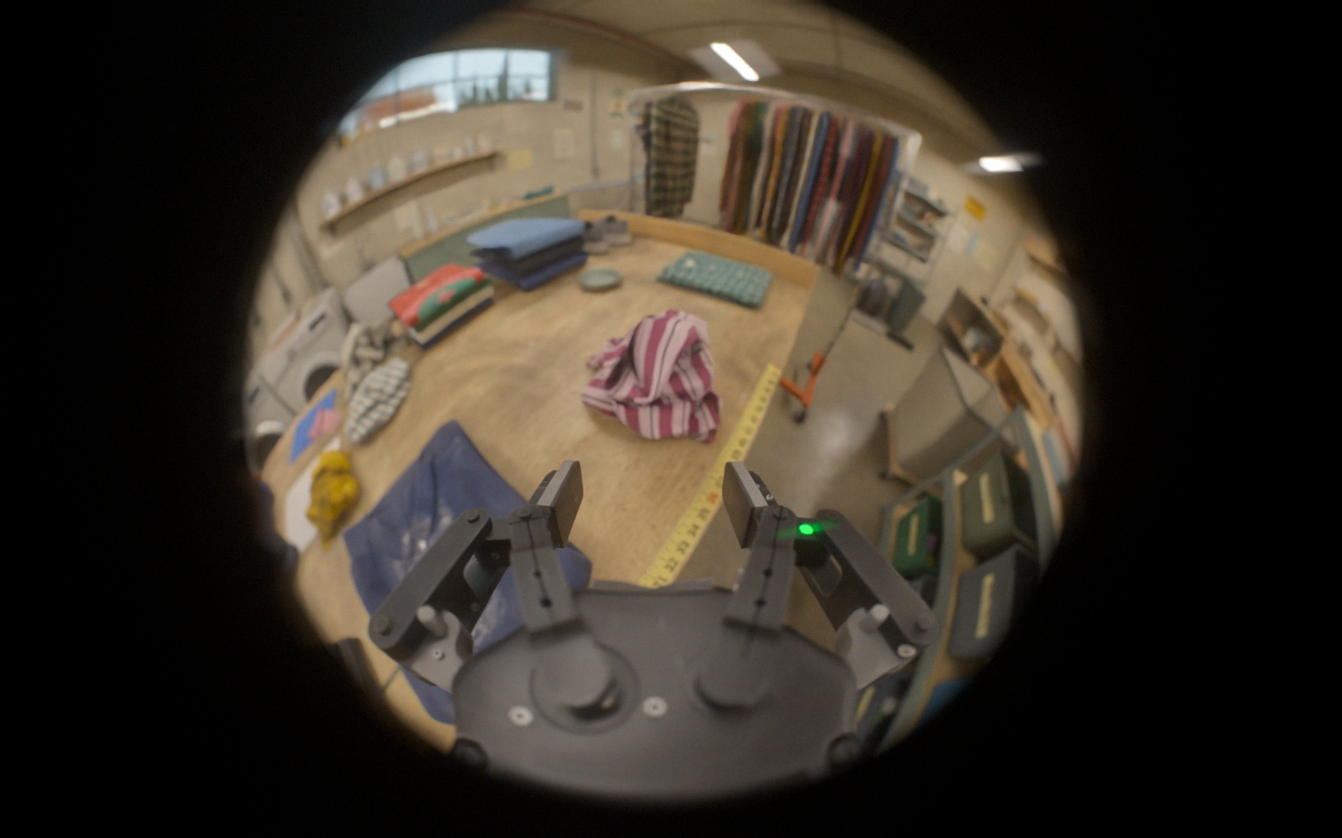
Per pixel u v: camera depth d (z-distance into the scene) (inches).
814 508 44.78
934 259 93.89
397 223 47.74
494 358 18.71
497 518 2.95
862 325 94.24
